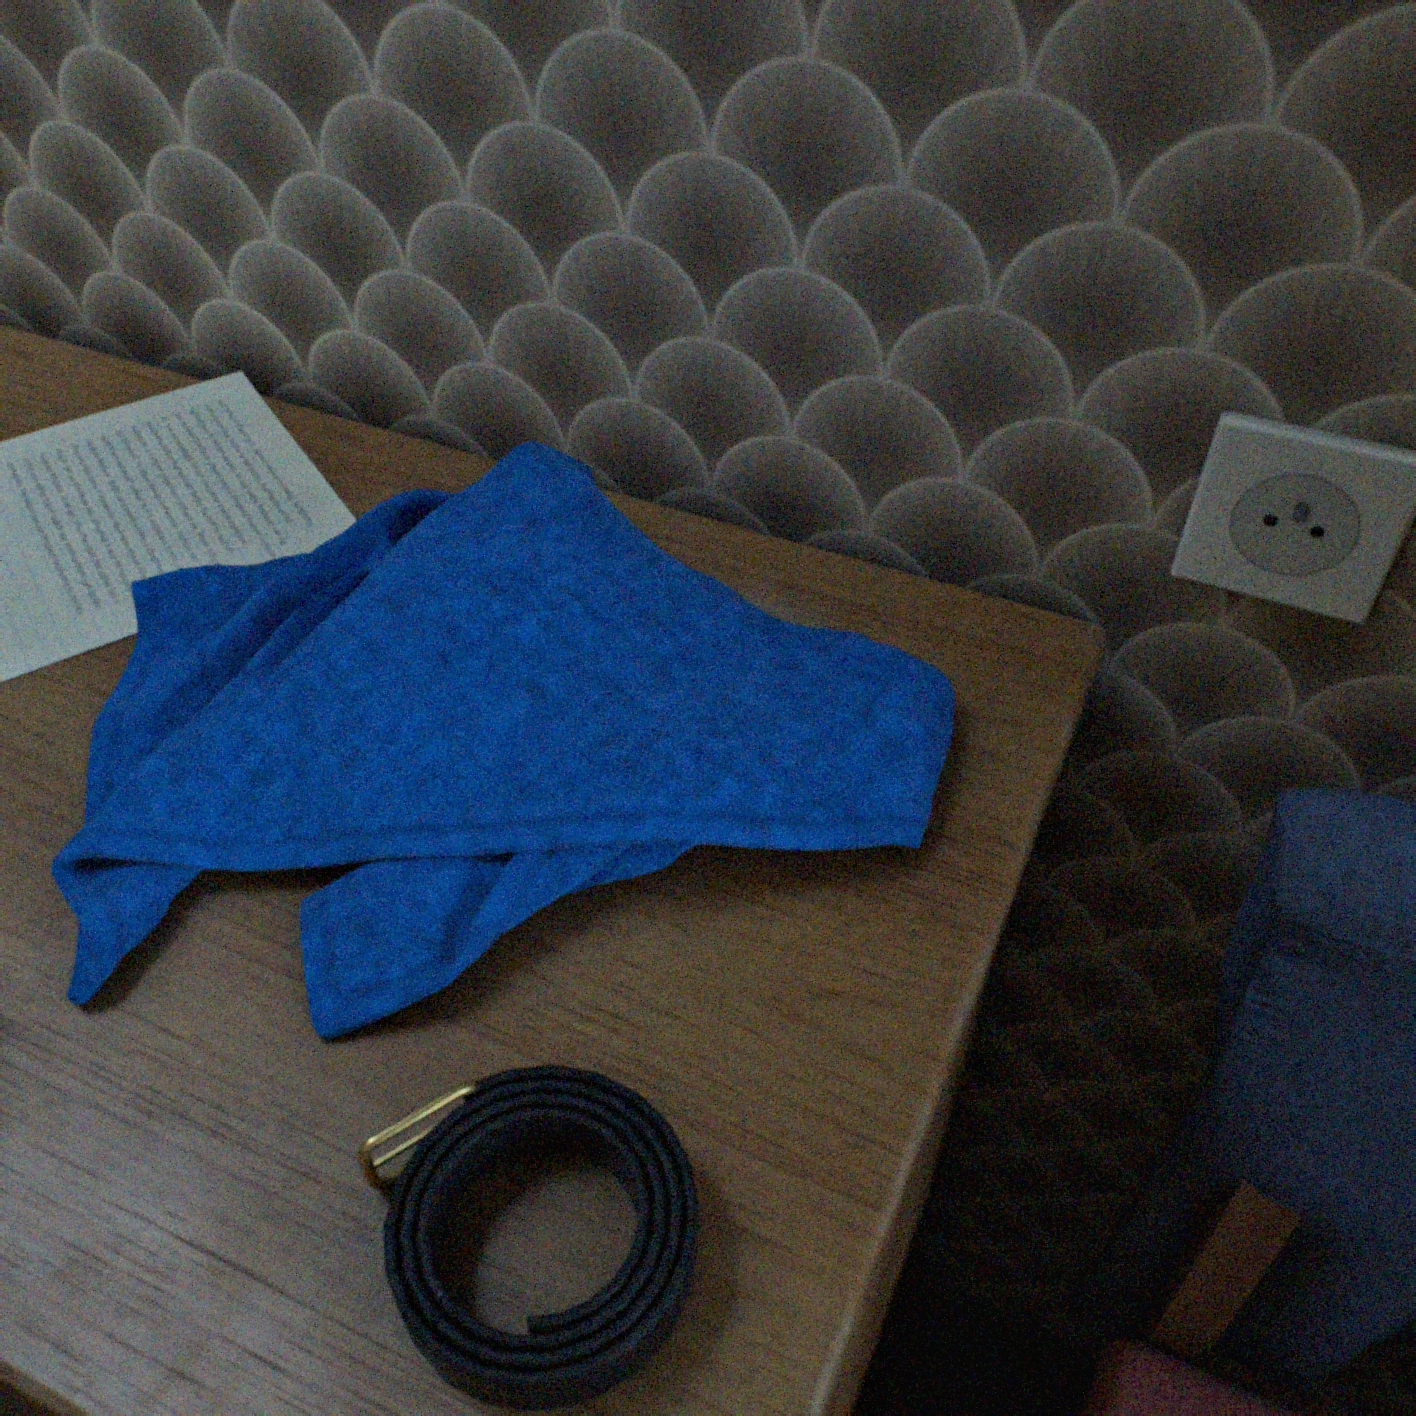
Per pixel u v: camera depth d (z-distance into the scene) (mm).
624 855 479
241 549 641
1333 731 601
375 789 481
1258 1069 610
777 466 643
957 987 454
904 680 523
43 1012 449
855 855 498
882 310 562
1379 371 488
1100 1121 892
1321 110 441
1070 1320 1105
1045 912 774
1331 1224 639
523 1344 345
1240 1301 711
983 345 552
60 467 697
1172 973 760
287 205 672
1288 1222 654
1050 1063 873
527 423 699
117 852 475
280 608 568
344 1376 363
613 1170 399
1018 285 528
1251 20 432
